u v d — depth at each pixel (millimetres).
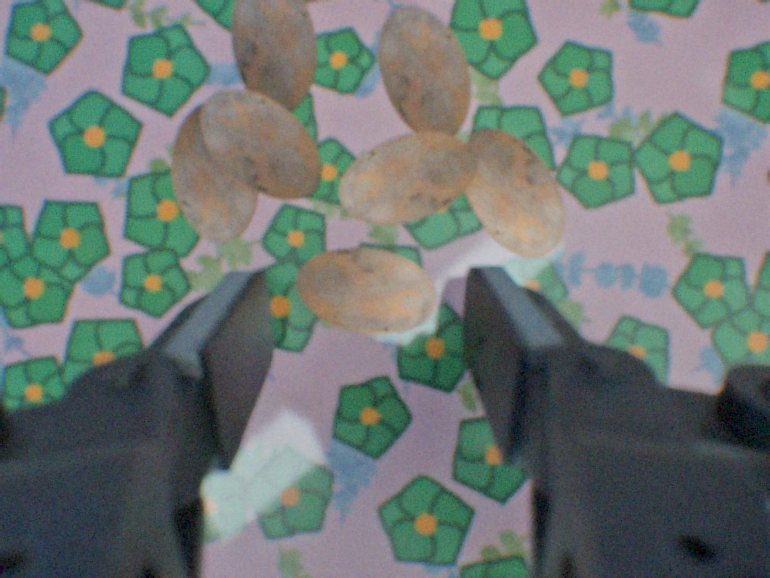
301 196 112
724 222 112
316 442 112
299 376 113
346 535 112
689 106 112
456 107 112
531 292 91
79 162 114
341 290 112
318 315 112
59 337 113
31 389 113
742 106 112
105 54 114
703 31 112
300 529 112
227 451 71
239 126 112
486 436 112
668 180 112
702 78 112
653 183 112
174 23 114
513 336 66
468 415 112
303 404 112
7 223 114
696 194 112
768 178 112
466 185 111
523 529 111
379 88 113
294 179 112
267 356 98
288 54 113
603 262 112
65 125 114
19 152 114
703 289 112
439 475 112
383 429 112
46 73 114
